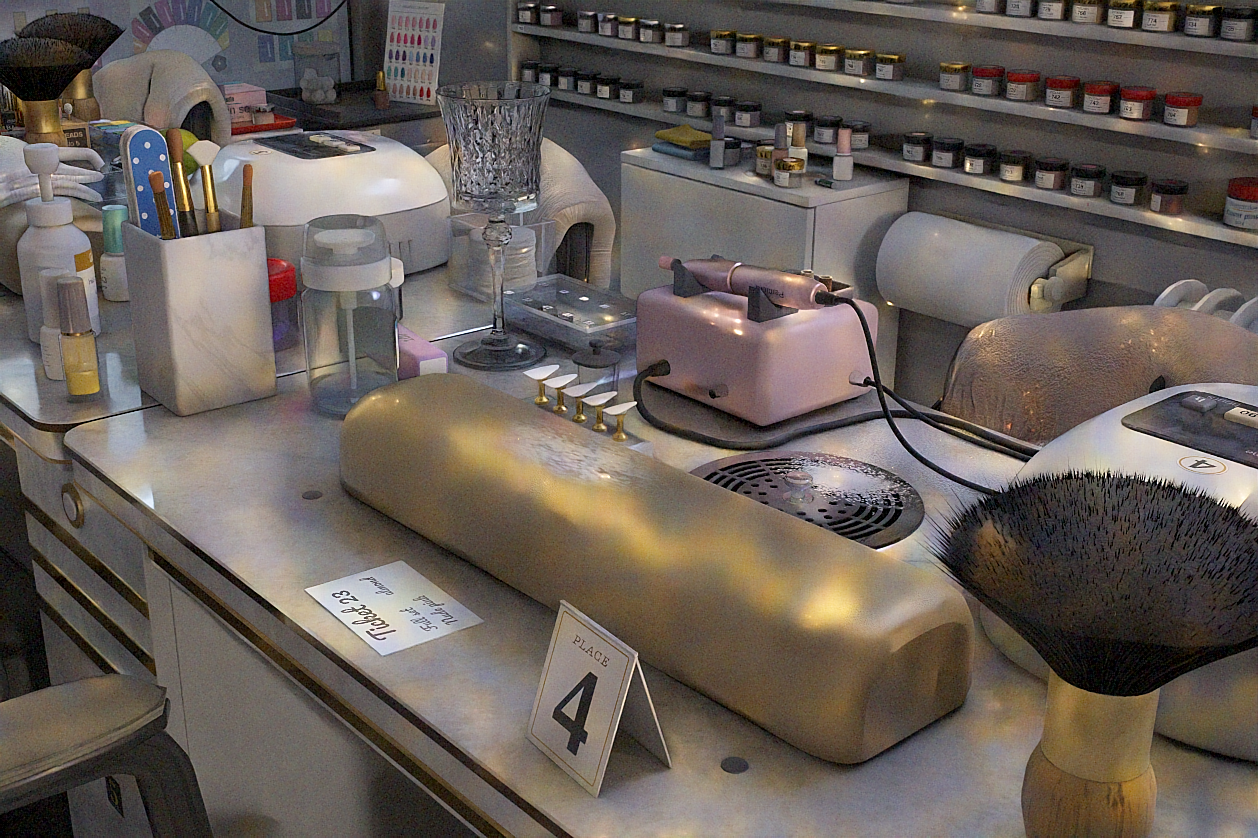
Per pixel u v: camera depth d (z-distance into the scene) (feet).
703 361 3.381
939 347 8.077
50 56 5.493
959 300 7.194
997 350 3.970
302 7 11.326
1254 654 2.074
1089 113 6.819
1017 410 3.935
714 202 7.955
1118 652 1.623
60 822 6.181
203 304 3.324
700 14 8.875
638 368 3.568
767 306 3.284
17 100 5.872
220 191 4.281
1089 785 1.831
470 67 10.816
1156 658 1.636
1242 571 1.673
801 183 7.718
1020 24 6.951
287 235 4.197
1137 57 6.792
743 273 3.337
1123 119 6.681
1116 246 7.110
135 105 8.113
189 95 7.673
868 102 8.050
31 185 4.409
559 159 5.577
